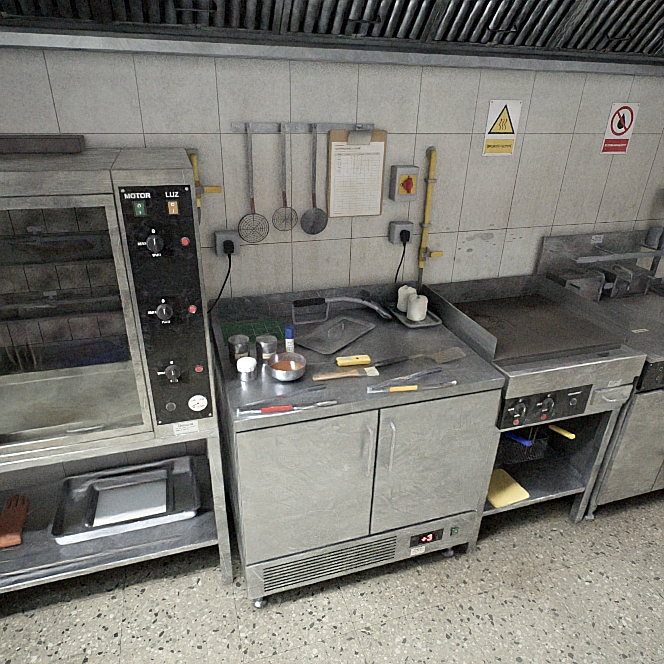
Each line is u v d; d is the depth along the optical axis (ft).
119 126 5.239
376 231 6.672
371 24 5.127
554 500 7.739
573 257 7.749
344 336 6.147
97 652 5.503
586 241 7.688
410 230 6.619
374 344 5.980
